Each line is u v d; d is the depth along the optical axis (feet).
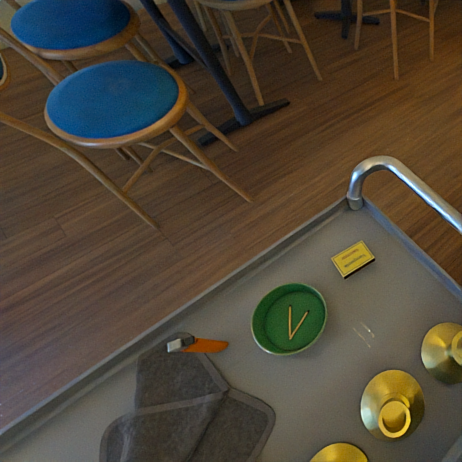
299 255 1.357
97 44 3.134
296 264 1.337
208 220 3.995
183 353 1.127
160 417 1.010
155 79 2.901
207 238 3.883
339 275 1.336
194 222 3.964
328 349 1.197
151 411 1.010
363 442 1.073
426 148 4.984
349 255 1.324
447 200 4.563
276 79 5.320
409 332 1.260
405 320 1.280
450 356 1.154
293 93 5.212
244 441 1.026
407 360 1.210
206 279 3.652
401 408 0.916
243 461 0.990
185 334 1.157
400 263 1.394
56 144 2.536
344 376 1.160
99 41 3.138
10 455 0.956
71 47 3.051
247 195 4.055
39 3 3.199
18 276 3.437
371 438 1.081
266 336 1.175
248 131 4.734
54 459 0.963
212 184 4.243
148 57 5.216
